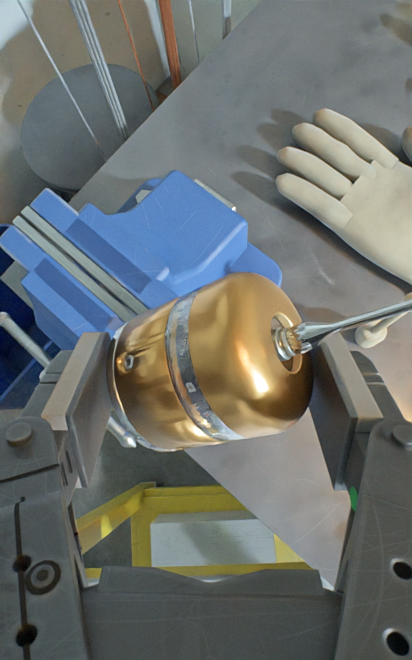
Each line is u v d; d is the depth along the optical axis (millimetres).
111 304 268
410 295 265
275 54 438
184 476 1211
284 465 356
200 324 94
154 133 434
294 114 421
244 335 90
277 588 56
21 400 993
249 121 425
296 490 351
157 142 431
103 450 1250
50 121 909
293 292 385
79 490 1234
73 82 924
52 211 286
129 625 52
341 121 379
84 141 889
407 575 52
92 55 364
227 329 90
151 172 425
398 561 52
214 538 871
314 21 442
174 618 52
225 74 440
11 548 54
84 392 94
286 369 107
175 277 291
